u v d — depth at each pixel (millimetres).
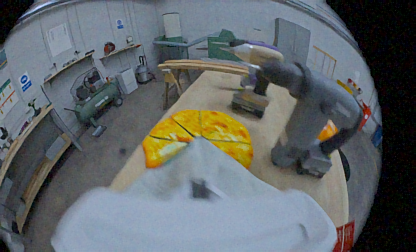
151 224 67
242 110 398
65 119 1693
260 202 75
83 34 1279
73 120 1869
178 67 1360
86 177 1299
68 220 55
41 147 1288
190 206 83
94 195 90
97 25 1408
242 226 59
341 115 80
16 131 742
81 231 50
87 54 1504
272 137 307
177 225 67
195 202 88
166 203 87
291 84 125
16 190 681
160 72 3441
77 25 1041
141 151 325
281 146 214
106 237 54
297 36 1245
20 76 550
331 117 99
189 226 65
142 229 63
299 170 210
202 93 493
